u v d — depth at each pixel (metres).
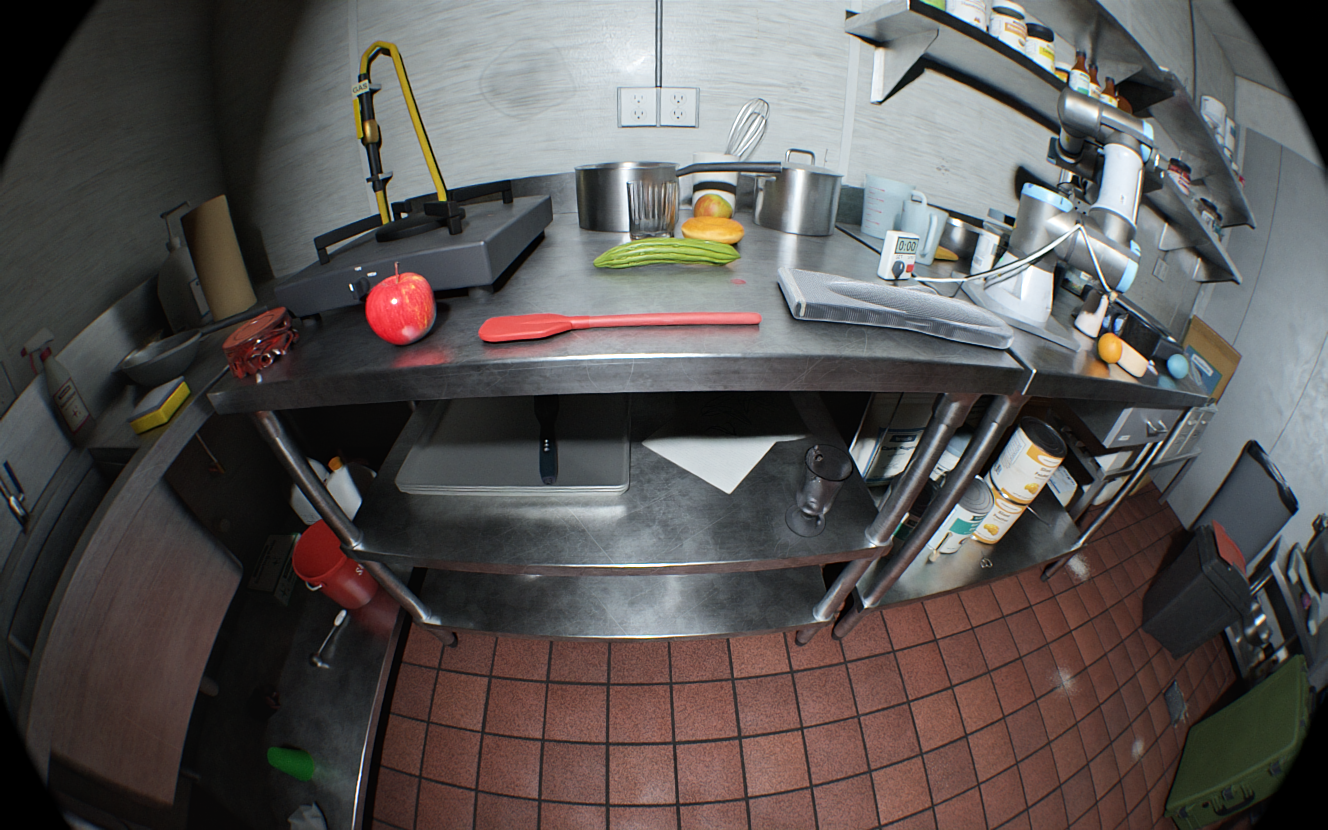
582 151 0.783
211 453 0.685
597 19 0.568
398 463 0.753
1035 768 0.533
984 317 0.386
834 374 0.350
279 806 0.358
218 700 0.487
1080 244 0.336
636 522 0.663
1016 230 0.423
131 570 0.180
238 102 0.448
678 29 0.594
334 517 0.538
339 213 0.782
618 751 0.758
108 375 0.312
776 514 0.674
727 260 0.504
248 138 0.541
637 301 0.418
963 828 0.482
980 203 0.823
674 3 0.549
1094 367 0.378
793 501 0.695
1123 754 0.407
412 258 0.384
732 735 0.788
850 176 0.821
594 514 0.674
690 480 0.735
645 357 0.334
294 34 0.389
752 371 0.346
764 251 0.590
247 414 0.365
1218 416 0.757
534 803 0.639
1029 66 0.360
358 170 0.719
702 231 0.570
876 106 0.690
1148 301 0.924
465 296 0.451
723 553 0.616
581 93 0.689
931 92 0.638
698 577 0.925
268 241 0.773
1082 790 0.402
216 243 0.436
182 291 0.462
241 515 0.823
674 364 0.339
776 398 0.930
